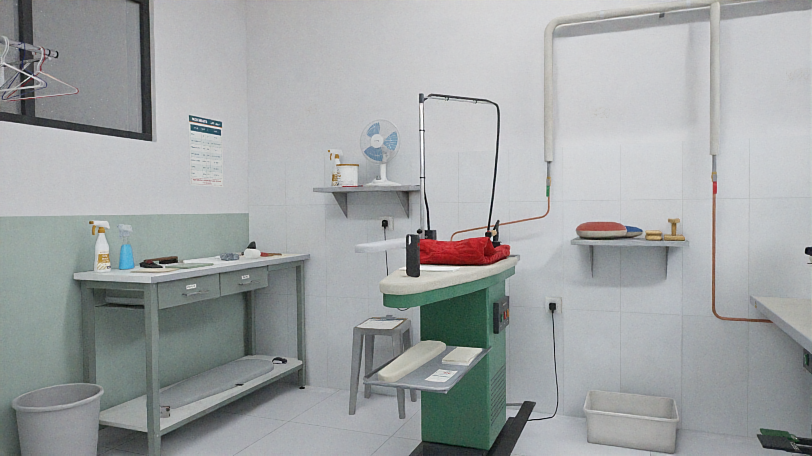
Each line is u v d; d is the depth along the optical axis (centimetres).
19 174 249.5
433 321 260.3
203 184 355.7
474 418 254.7
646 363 307.3
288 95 384.3
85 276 268.5
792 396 283.3
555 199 322.0
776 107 282.8
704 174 294.5
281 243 388.9
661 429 272.1
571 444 284.0
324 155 375.7
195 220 349.6
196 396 296.4
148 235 315.8
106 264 272.4
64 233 269.2
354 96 366.5
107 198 291.2
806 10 277.0
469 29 337.8
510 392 334.7
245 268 314.9
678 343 301.3
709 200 294.0
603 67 311.4
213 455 275.4
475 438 254.8
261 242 394.8
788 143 280.7
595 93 313.3
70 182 272.1
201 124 354.0
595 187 314.1
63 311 268.8
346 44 367.4
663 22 300.0
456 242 249.1
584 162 315.8
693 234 297.2
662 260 302.9
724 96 290.8
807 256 279.3
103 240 271.9
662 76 301.0
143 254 312.6
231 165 380.9
